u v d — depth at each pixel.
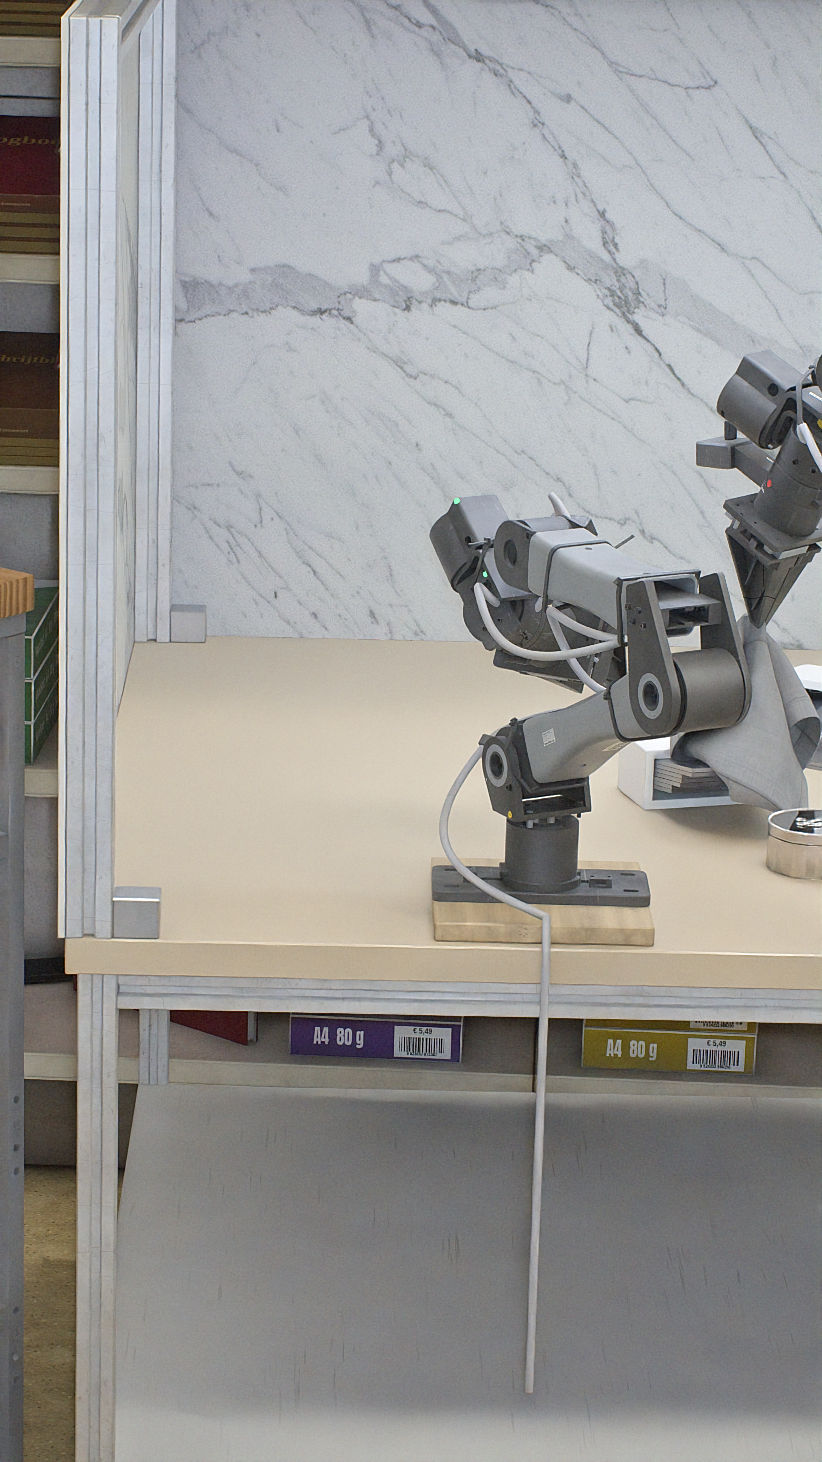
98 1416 3.336
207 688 4.008
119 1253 3.858
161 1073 4.322
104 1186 3.270
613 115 4.084
